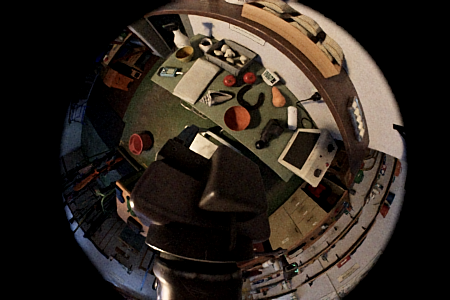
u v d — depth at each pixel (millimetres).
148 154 1326
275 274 990
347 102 140
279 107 482
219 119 484
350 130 167
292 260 1070
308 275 643
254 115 489
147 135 1157
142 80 913
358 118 136
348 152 202
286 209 1553
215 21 164
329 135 297
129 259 828
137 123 1146
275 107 481
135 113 1086
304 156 382
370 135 171
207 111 466
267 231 62
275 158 570
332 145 301
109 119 976
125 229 1192
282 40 95
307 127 525
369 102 97
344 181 917
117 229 1112
